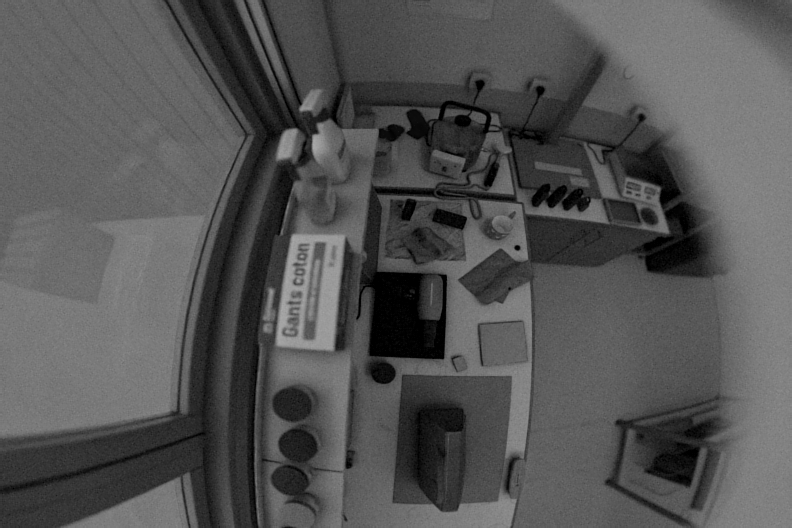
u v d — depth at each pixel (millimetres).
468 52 867
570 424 1559
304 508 384
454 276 947
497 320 901
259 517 395
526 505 1389
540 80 933
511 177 1066
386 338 872
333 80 961
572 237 1341
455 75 999
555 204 1099
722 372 1558
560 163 1185
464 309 914
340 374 512
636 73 57
